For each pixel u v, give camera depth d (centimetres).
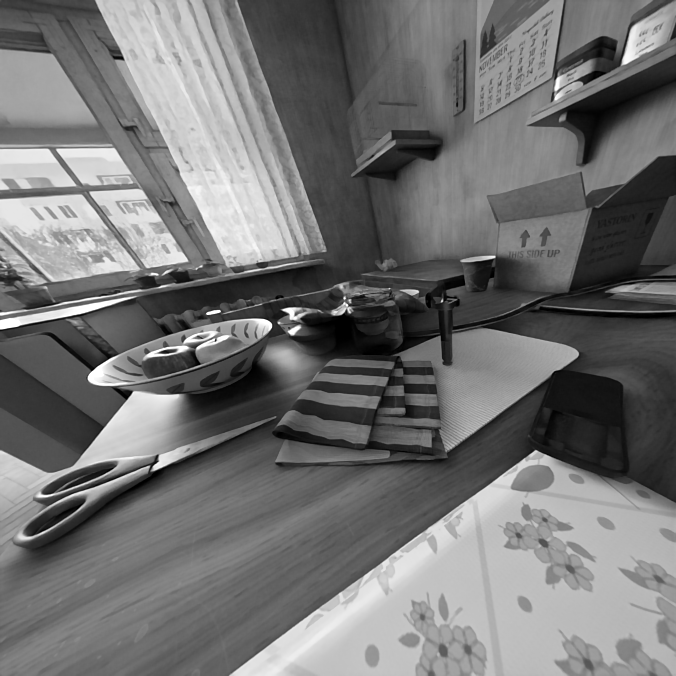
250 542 14.8
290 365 37.8
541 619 10.1
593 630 9.6
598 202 58.6
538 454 17.1
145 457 22.1
